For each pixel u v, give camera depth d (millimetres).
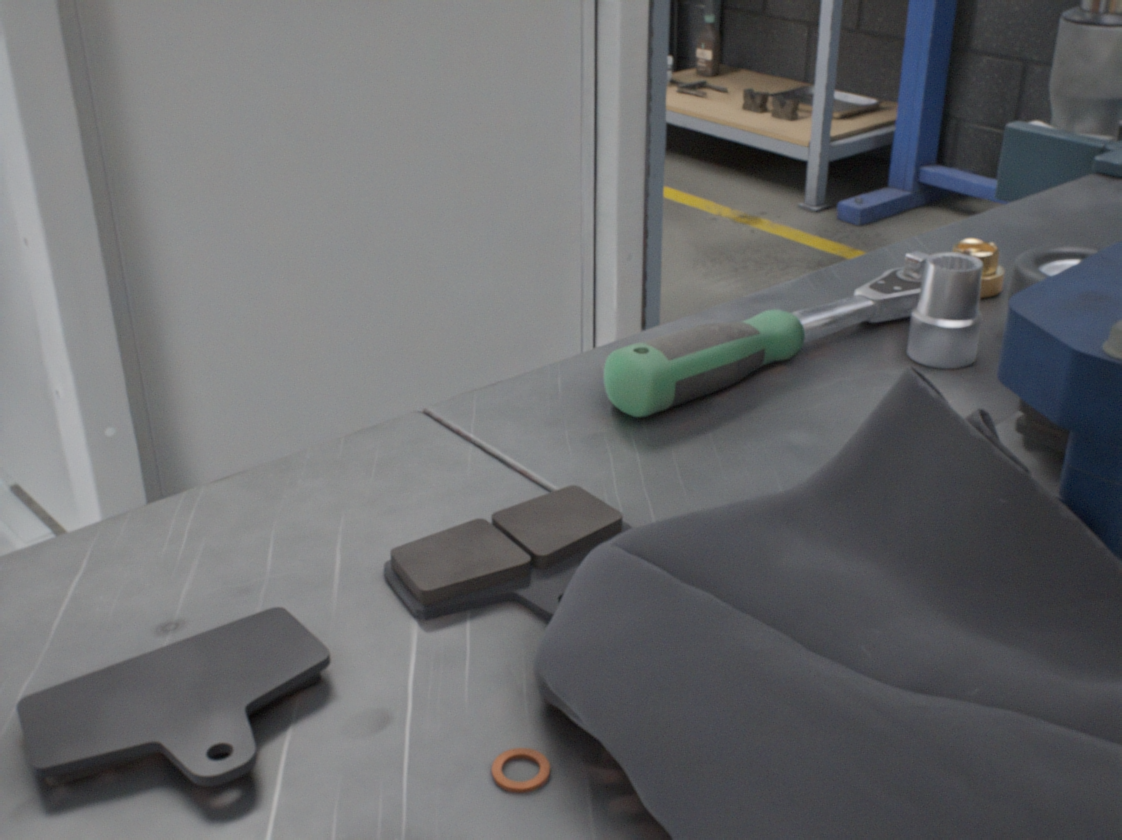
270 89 1248
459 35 1378
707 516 416
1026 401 421
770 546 407
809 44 4156
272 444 1396
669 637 337
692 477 481
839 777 299
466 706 366
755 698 318
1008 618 394
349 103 1314
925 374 559
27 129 1071
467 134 1431
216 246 1267
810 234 3422
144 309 1238
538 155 1514
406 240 1424
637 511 460
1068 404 400
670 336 535
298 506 465
